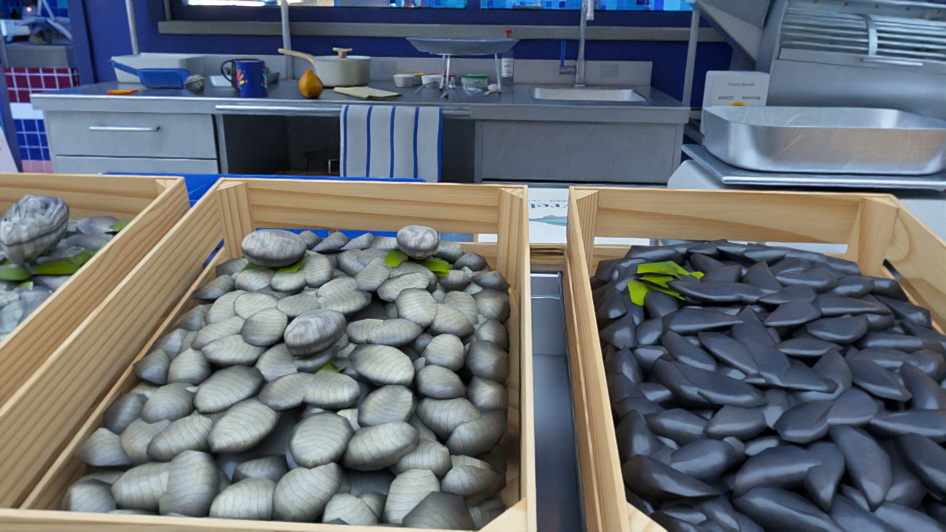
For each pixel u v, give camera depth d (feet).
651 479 1.253
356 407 1.425
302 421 1.342
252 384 1.420
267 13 8.661
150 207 1.923
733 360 1.506
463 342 1.671
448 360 1.539
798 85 6.851
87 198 2.153
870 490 1.203
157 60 7.888
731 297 1.726
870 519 1.159
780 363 1.492
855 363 1.497
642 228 2.097
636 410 1.414
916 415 1.355
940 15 7.402
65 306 1.562
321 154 9.011
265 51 8.681
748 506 1.219
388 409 1.359
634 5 26.755
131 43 8.739
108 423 1.415
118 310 1.551
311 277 1.796
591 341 1.413
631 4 26.749
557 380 2.303
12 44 16.161
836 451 1.284
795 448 1.289
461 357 1.560
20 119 16.471
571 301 1.877
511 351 1.884
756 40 7.083
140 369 1.517
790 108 2.865
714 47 8.381
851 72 6.731
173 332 1.640
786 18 6.935
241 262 1.939
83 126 7.002
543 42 8.469
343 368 1.490
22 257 1.742
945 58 7.252
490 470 1.320
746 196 2.030
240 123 7.419
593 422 1.343
